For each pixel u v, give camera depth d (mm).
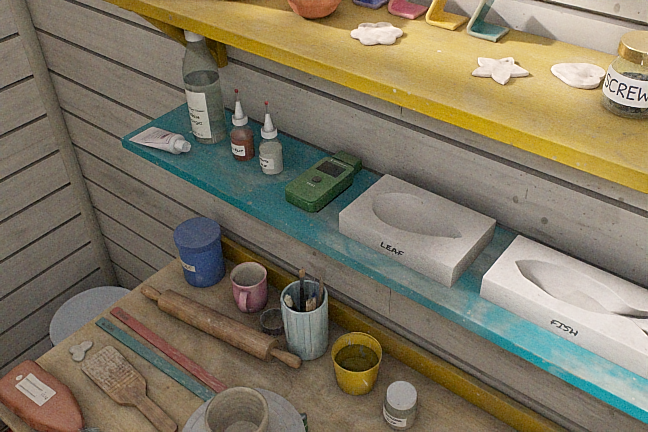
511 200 971
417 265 932
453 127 969
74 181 1957
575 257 955
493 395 1215
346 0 910
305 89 1134
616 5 729
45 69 1737
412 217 1004
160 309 1460
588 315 815
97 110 1683
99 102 1653
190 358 1377
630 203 847
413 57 767
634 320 829
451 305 887
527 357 833
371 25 830
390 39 796
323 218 1039
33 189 1855
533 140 635
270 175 1134
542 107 670
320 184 1060
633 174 586
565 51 768
